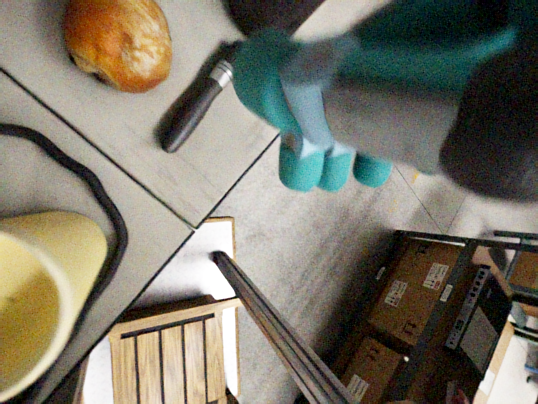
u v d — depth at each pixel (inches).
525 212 105.74
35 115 10.56
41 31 10.60
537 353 112.69
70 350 11.19
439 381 49.10
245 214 52.39
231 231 44.04
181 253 40.50
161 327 33.95
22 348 5.50
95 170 11.49
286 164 4.11
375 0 18.77
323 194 60.87
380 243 69.41
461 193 85.61
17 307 5.63
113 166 11.81
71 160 10.80
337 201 62.75
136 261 12.26
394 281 64.00
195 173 13.39
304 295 58.96
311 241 59.58
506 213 98.92
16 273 5.61
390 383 52.35
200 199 13.52
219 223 43.07
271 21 12.69
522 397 107.10
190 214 13.31
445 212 81.91
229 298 33.71
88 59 10.06
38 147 10.62
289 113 2.57
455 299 50.98
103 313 11.70
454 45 2.05
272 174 54.93
